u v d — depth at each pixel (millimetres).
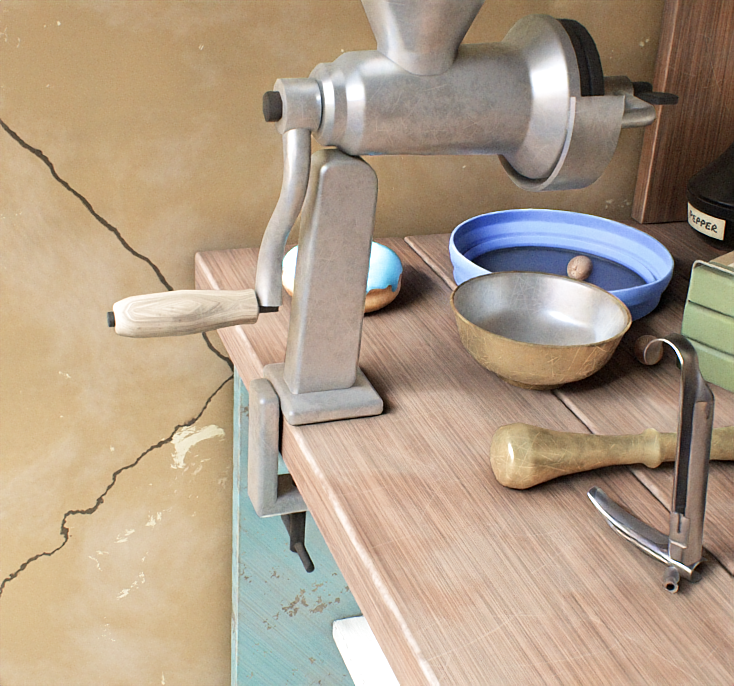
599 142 696
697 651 567
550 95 690
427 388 793
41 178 925
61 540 1069
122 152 937
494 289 849
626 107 723
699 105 1074
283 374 774
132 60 910
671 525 615
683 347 592
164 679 1177
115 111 922
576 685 541
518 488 680
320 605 1171
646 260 986
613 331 809
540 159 714
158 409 1046
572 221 1032
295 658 1190
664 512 674
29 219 935
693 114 1076
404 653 570
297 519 803
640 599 601
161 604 1137
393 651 586
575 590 605
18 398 997
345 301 733
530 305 857
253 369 821
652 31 1052
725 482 707
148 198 961
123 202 955
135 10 895
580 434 690
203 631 1168
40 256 951
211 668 1191
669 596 605
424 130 684
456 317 792
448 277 969
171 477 1080
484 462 712
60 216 942
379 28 671
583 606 593
